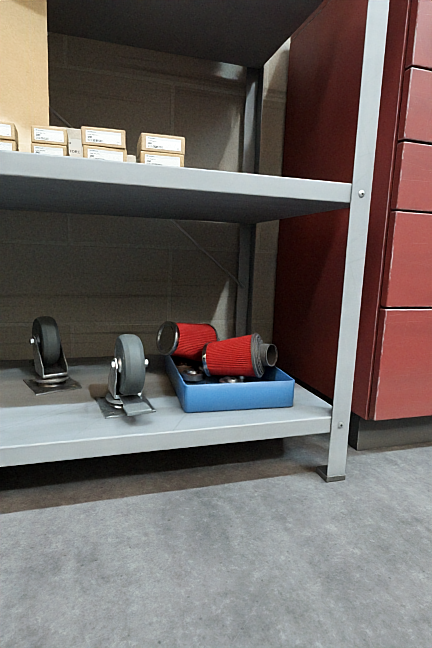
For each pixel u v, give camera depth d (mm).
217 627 428
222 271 1135
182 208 786
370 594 477
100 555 524
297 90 1024
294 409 724
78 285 1033
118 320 1077
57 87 945
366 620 443
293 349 1068
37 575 489
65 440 576
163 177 550
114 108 986
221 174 572
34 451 564
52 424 627
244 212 819
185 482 699
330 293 898
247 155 1076
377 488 701
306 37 977
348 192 632
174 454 796
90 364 967
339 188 627
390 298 733
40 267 1000
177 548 541
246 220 998
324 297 921
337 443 706
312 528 591
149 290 1086
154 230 1063
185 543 551
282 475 732
